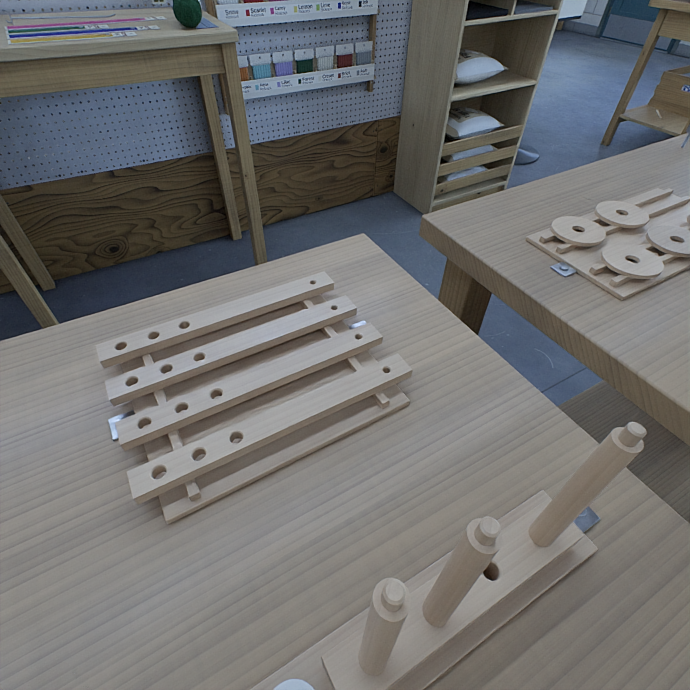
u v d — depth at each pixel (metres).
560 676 0.261
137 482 0.314
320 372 0.414
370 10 1.780
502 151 2.290
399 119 2.239
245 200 1.686
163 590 0.288
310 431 0.367
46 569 0.296
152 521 0.319
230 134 1.861
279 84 1.778
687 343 0.458
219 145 1.814
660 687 0.259
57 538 0.310
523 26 2.069
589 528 0.321
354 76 1.915
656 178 0.731
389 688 0.249
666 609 0.286
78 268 1.897
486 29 2.158
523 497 0.336
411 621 0.255
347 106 2.050
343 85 1.977
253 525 0.318
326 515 0.324
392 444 0.367
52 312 1.742
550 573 0.294
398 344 0.450
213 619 0.277
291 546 0.308
